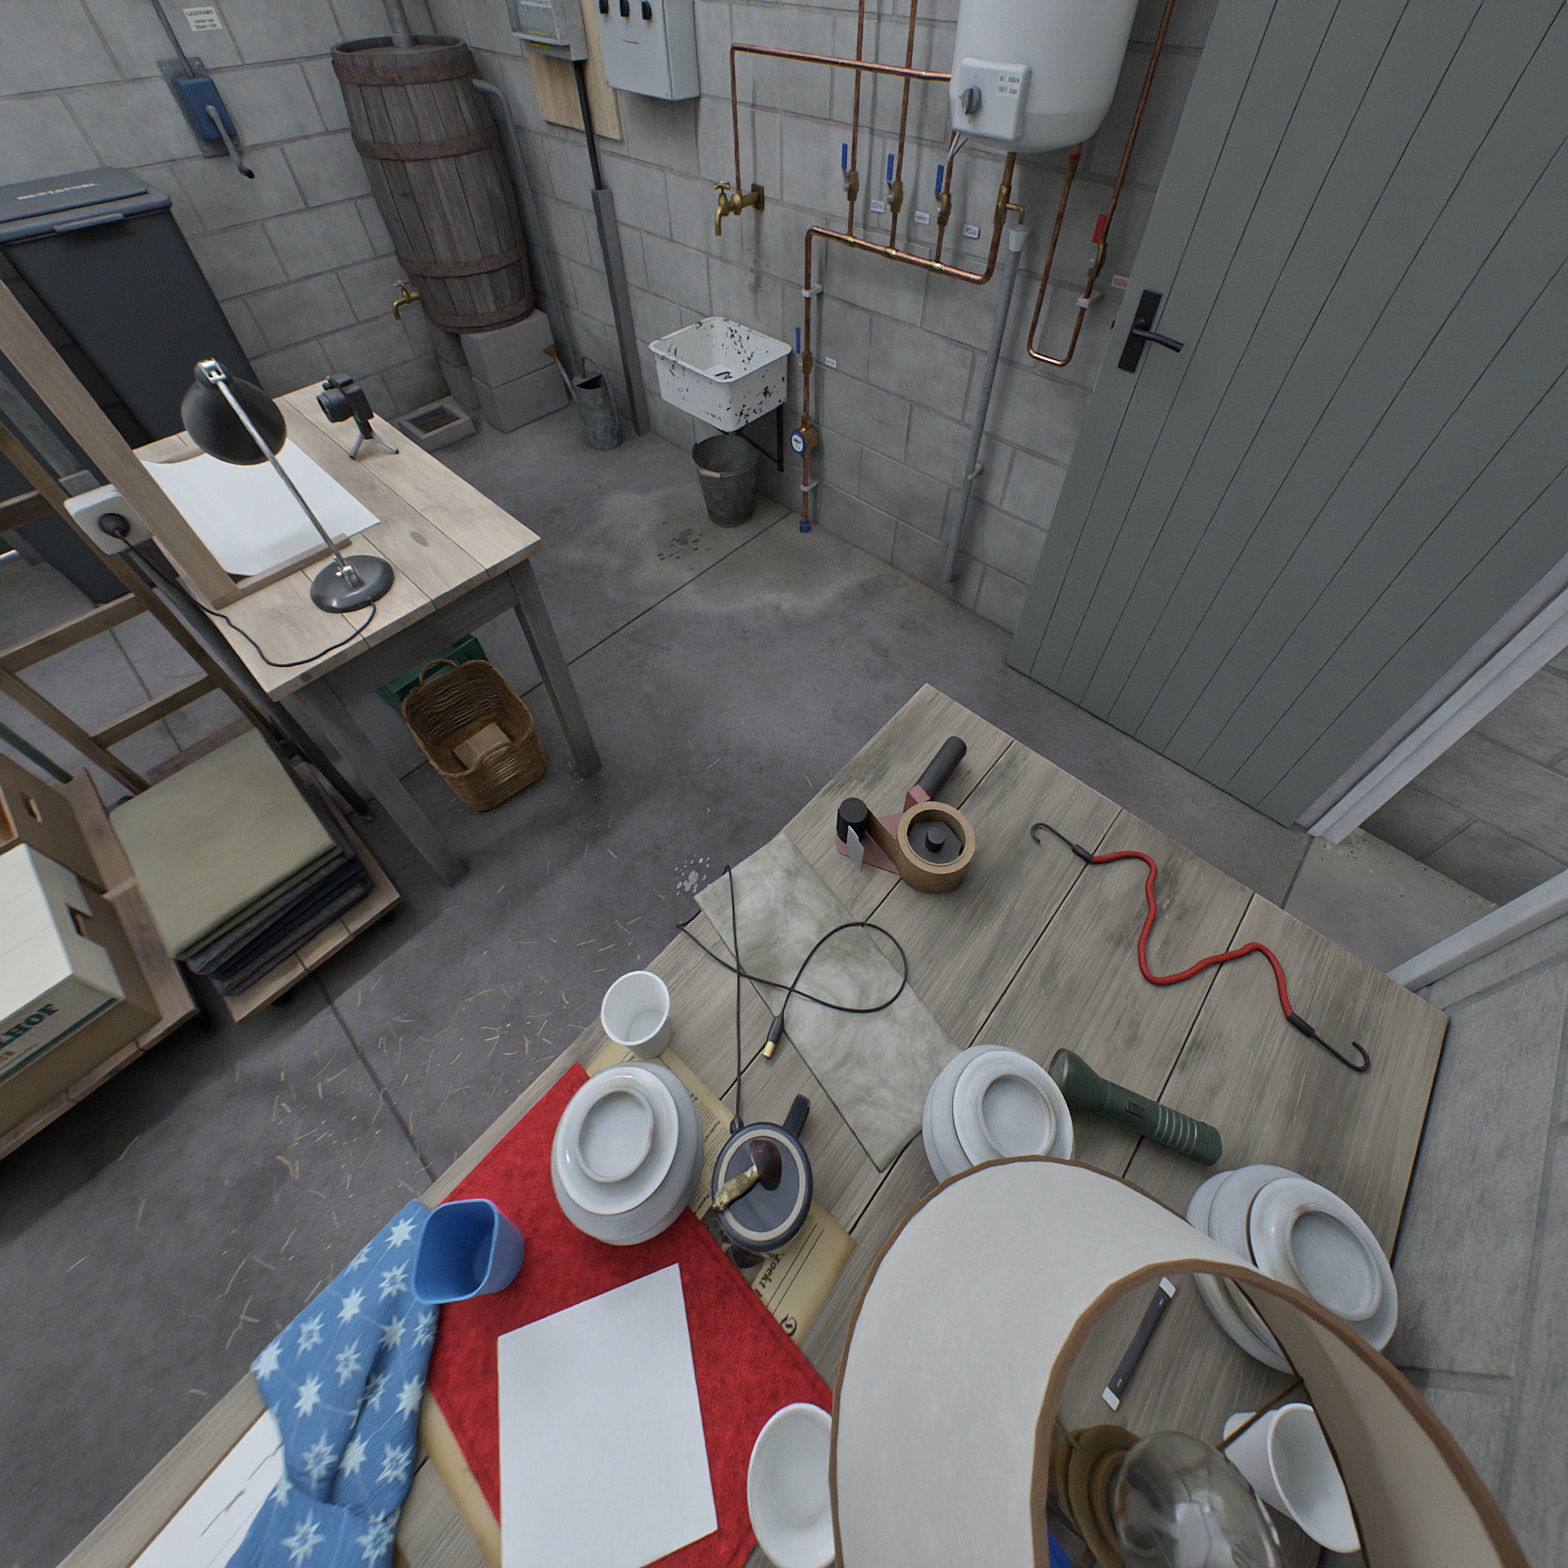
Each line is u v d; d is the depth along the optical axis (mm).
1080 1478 308
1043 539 2098
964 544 2322
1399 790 1771
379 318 3112
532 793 1981
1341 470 1367
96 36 2160
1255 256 1280
